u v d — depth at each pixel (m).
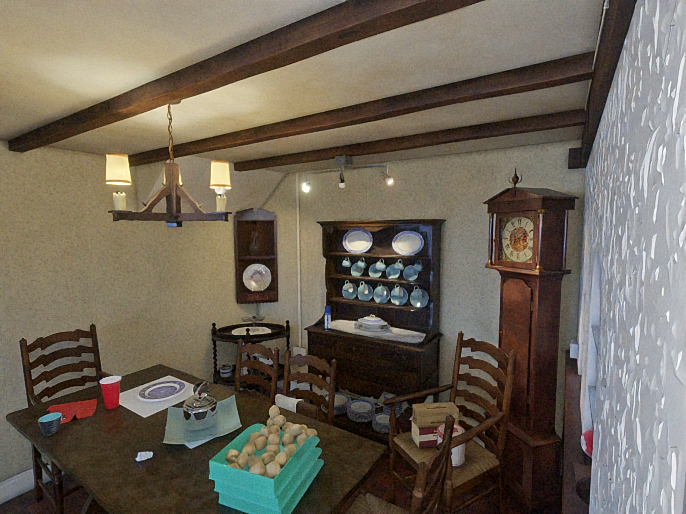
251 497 1.171
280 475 1.140
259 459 1.227
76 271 2.544
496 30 1.019
